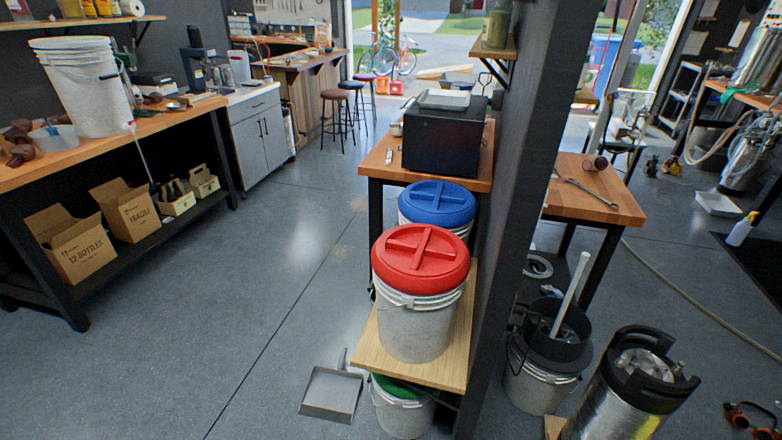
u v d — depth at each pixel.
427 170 1.526
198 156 2.942
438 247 1.111
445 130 1.414
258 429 1.481
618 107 5.094
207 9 3.098
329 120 4.771
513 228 0.760
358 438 1.463
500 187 1.062
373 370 1.177
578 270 1.255
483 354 0.992
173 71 2.865
